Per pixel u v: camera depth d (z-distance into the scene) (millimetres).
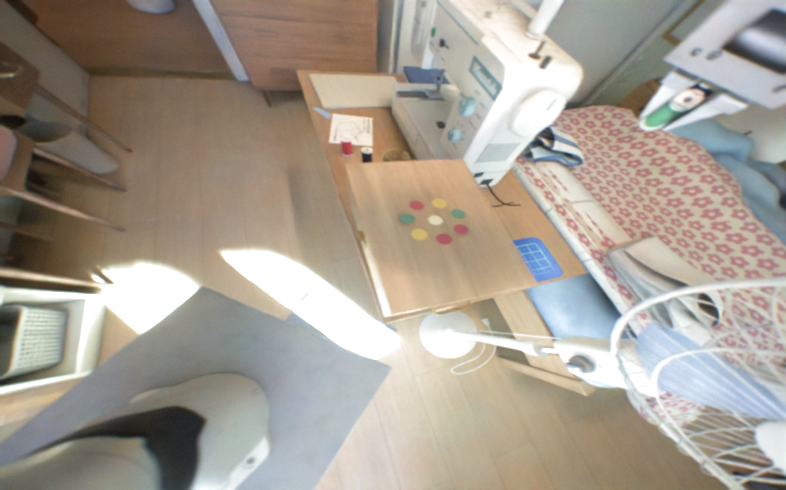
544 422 986
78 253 985
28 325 698
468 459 885
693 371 259
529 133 344
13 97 764
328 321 1015
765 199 977
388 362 992
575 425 1001
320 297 1056
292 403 295
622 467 958
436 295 261
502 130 359
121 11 1809
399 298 252
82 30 1633
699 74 201
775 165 1067
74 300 828
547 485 889
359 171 327
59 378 700
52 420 254
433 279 269
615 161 988
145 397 253
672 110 243
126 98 1417
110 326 888
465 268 283
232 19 1106
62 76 1246
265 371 306
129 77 1501
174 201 1164
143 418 185
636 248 596
